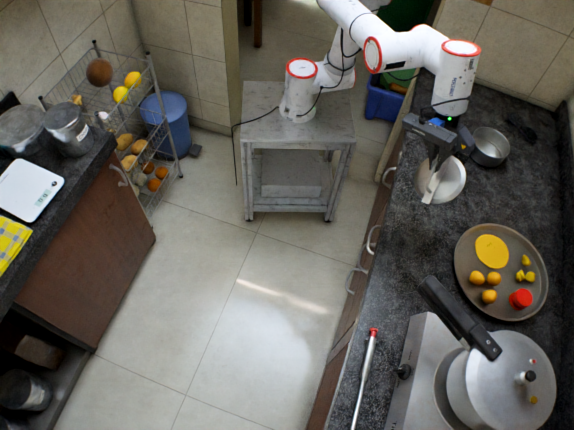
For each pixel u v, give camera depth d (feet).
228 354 5.640
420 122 2.698
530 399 2.191
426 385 2.750
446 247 3.634
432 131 2.650
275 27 9.467
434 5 10.546
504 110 4.629
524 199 3.968
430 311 3.320
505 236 3.718
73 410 5.095
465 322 2.428
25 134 3.761
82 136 3.781
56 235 3.833
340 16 2.992
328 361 5.337
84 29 4.885
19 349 4.237
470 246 3.642
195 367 5.521
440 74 2.514
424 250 3.607
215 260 6.351
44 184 3.675
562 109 4.470
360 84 8.577
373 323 3.248
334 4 3.063
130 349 5.581
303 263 6.408
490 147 4.285
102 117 4.576
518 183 4.069
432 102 2.715
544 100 4.652
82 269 4.488
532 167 4.199
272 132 4.977
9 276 3.254
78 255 4.325
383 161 6.760
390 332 3.216
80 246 4.312
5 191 3.613
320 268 6.380
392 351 3.139
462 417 2.440
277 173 6.239
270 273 6.294
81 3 4.637
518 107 4.683
